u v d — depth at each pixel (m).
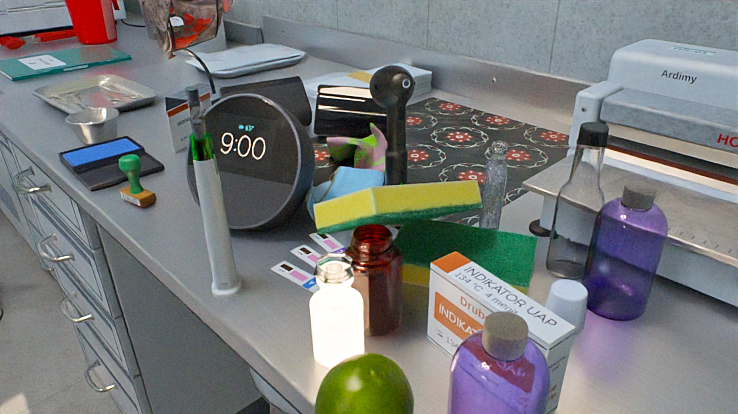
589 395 0.449
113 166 0.845
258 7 1.612
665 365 0.478
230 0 1.037
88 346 1.424
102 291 1.046
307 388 0.458
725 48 0.806
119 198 0.759
